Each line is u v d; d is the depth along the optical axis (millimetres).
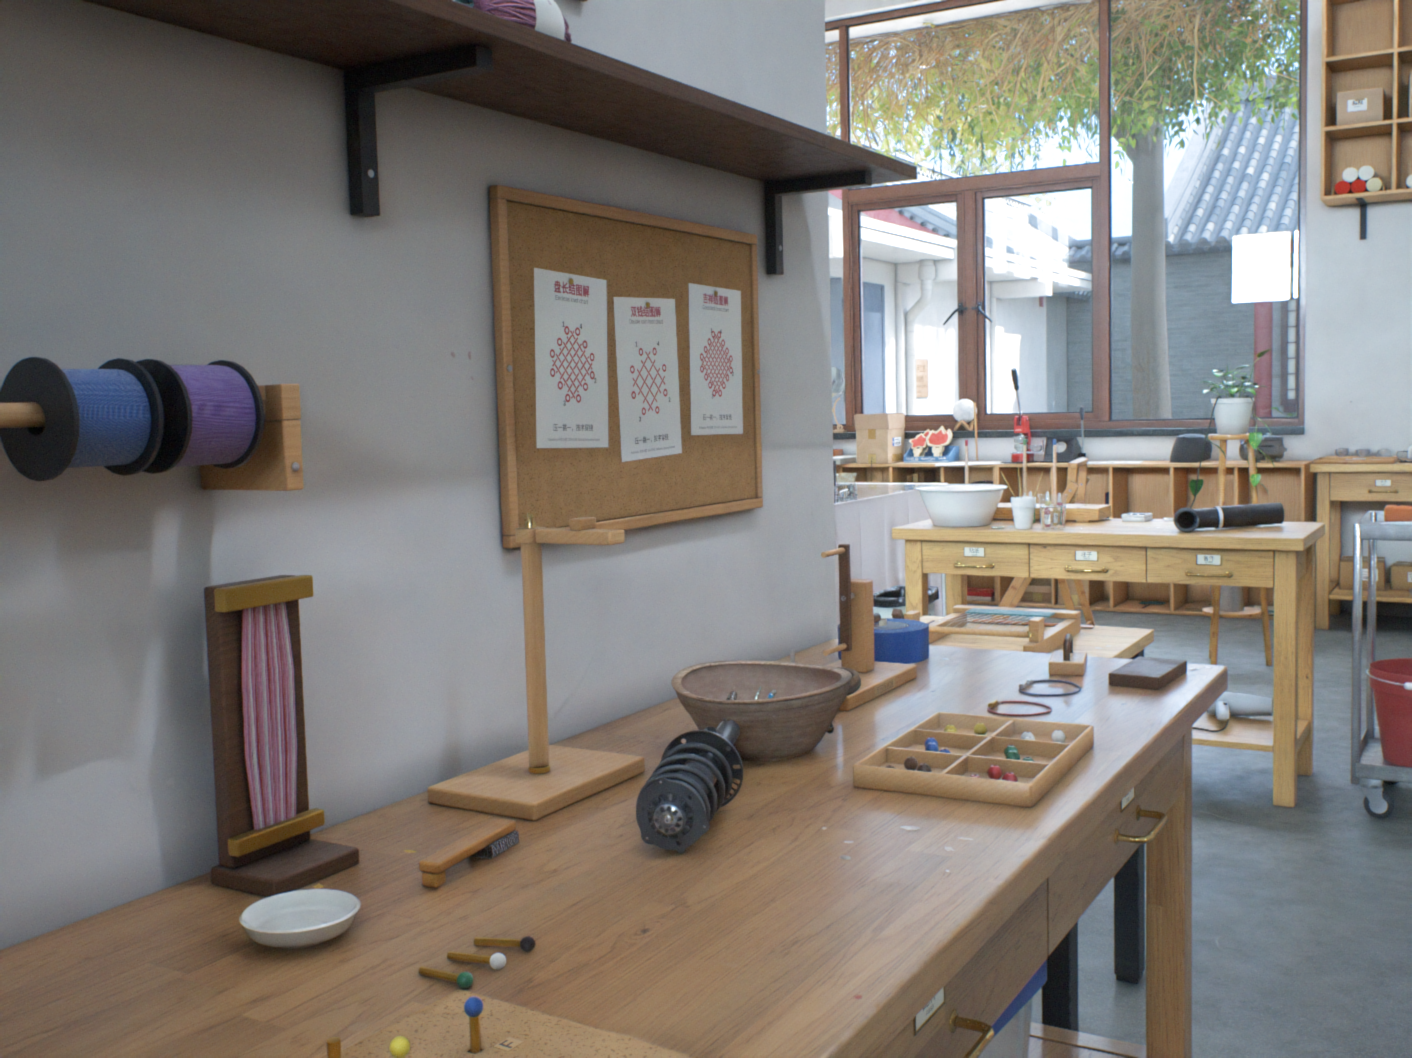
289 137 1301
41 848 1094
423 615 1472
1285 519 7213
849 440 8448
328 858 1207
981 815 1334
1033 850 1228
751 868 1200
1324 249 7024
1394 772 3662
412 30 1219
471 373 1532
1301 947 2878
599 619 1755
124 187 1148
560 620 1683
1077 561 4092
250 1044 889
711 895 1136
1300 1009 2591
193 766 1218
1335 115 6941
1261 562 3831
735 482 2030
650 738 1677
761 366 2118
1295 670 3813
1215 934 2959
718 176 1995
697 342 1928
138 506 1165
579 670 1720
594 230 1710
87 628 1126
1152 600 7593
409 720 1456
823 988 951
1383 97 6615
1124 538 3970
